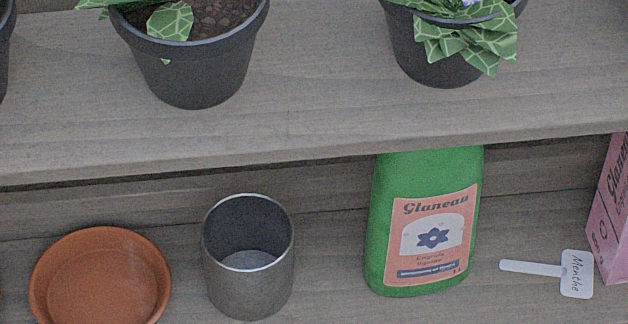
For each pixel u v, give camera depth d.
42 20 1.014
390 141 0.953
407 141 0.955
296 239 1.248
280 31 1.010
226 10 0.927
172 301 1.207
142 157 0.938
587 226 1.246
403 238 1.132
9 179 0.937
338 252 1.240
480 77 0.984
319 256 1.237
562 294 1.214
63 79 0.980
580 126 0.965
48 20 1.015
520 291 1.216
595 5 1.029
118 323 1.184
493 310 1.204
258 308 1.177
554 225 1.260
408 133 0.953
